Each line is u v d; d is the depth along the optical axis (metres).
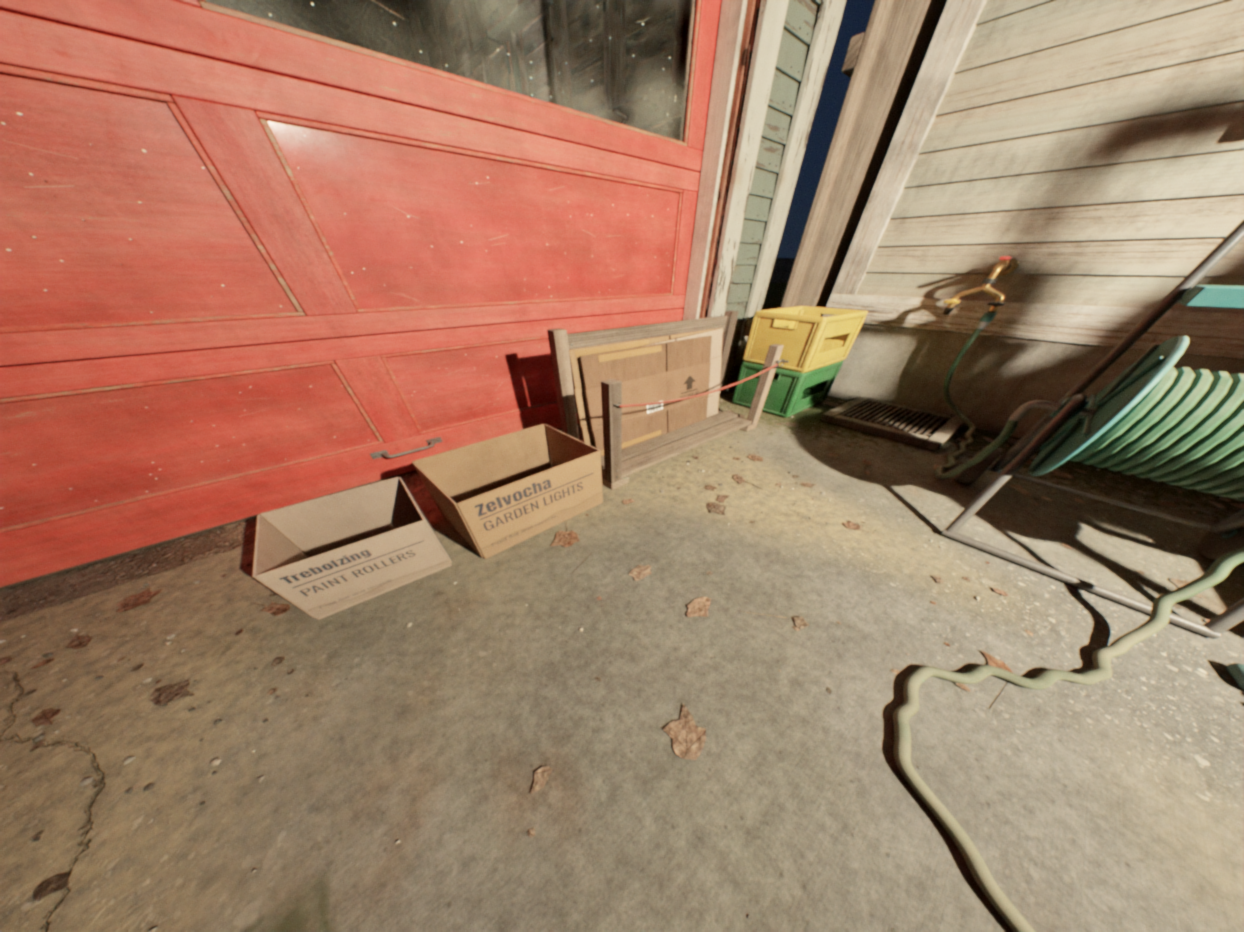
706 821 0.436
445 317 0.964
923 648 0.637
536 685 0.577
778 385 1.553
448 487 0.934
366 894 0.384
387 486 0.826
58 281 0.585
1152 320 0.760
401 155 0.749
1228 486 0.624
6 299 0.566
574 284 1.156
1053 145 1.073
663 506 1.011
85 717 0.533
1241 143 0.884
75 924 0.366
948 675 0.579
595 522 0.946
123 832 0.425
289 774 0.474
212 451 0.827
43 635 0.650
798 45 1.053
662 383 1.209
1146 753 0.500
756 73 0.989
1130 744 0.510
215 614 0.691
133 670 0.594
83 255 0.586
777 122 1.156
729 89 1.029
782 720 0.534
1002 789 0.465
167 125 0.568
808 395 1.666
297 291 0.758
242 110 0.597
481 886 0.390
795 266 1.483
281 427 0.883
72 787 0.461
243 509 0.921
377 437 1.033
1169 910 0.378
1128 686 0.581
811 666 0.607
